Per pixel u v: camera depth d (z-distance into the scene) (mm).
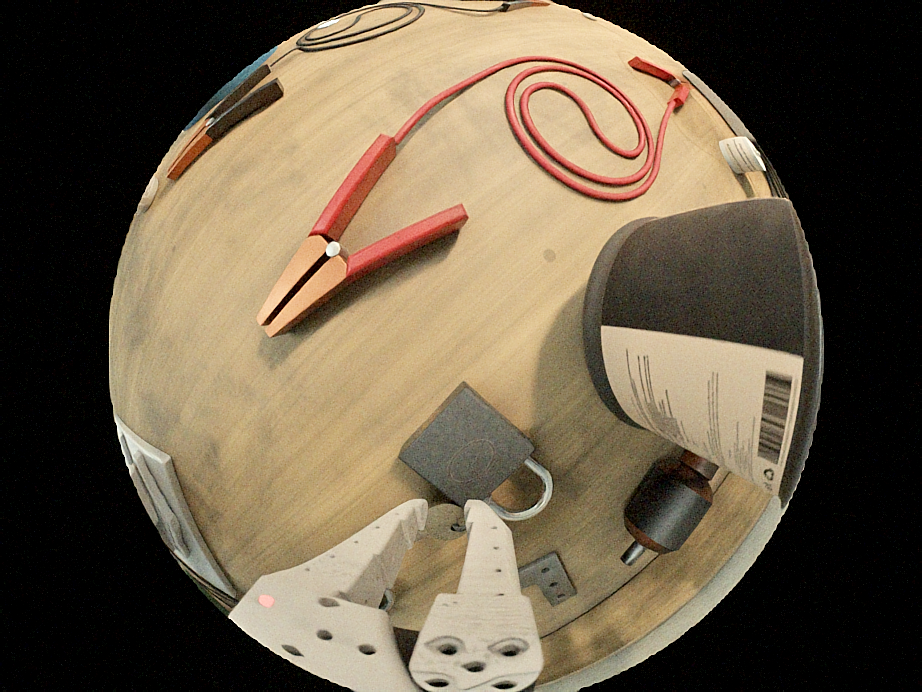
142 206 73
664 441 163
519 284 138
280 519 136
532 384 145
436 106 120
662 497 133
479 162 128
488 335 139
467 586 63
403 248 112
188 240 109
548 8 107
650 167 136
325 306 127
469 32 112
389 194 124
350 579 63
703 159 145
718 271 54
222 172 107
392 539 86
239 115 94
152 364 112
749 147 99
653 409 85
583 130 132
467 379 140
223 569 133
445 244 131
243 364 124
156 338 111
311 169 117
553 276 140
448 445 125
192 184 103
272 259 120
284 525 136
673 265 70
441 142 124
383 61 111
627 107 130
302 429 132
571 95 125
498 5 105
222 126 92
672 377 71
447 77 118
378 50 108
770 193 166
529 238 136
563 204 136
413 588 153
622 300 91
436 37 111
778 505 101
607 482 160
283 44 83
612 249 104
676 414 74
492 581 64
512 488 151
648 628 118
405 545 96
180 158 80
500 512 134
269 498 133
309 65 102
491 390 142
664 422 82
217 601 135
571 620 182
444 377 138
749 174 156
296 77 103
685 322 64
